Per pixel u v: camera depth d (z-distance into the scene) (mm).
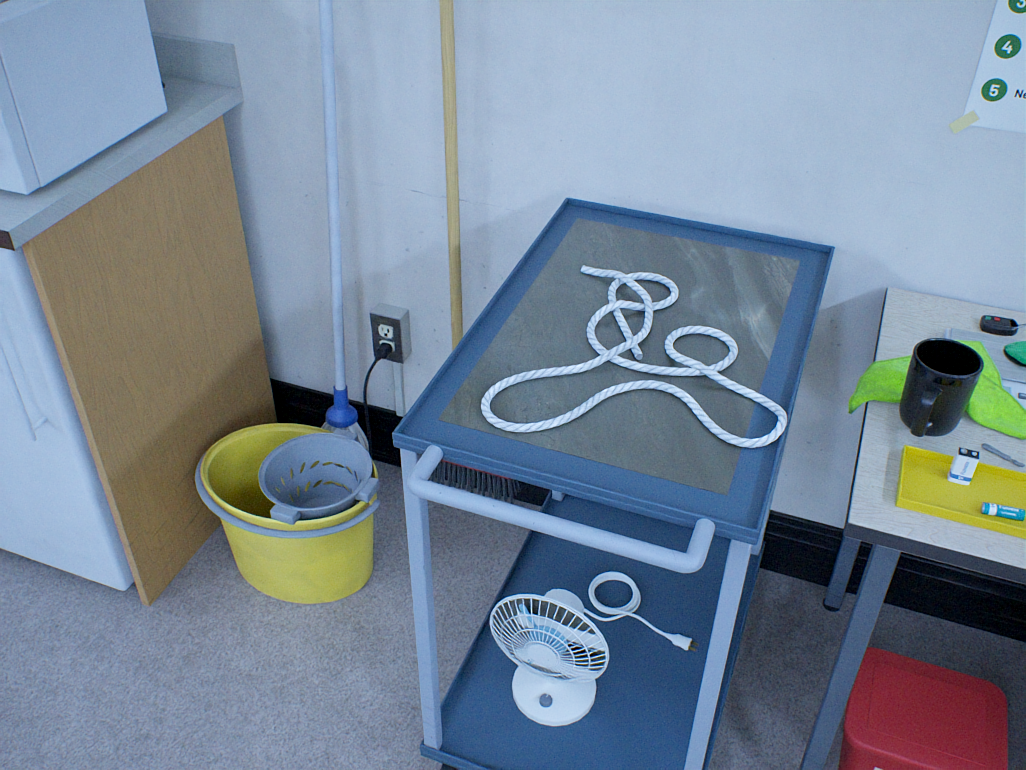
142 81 1735
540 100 1737
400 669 1952
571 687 1759
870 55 1496
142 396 1890
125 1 1654
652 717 1741
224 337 2102
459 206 1928
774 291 1534
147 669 1950
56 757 1801
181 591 2104
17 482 1947
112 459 1849
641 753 1686
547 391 1337
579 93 1703
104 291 1725
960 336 1526
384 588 2113
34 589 2106
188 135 1838
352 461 2053
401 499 2322
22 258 1586
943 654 1986
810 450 1954
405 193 1958
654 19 1584
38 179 1571
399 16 1744
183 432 2042
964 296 1658
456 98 1795
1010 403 1410
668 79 1631
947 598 2021
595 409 1308
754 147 1644
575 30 1642
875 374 1475
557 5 1629
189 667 1954
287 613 2059
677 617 1913
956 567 1975
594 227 1689
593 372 1371
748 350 1413
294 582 2031
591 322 1446
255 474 2170
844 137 1580
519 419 1291
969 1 1406
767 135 1624
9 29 1451
